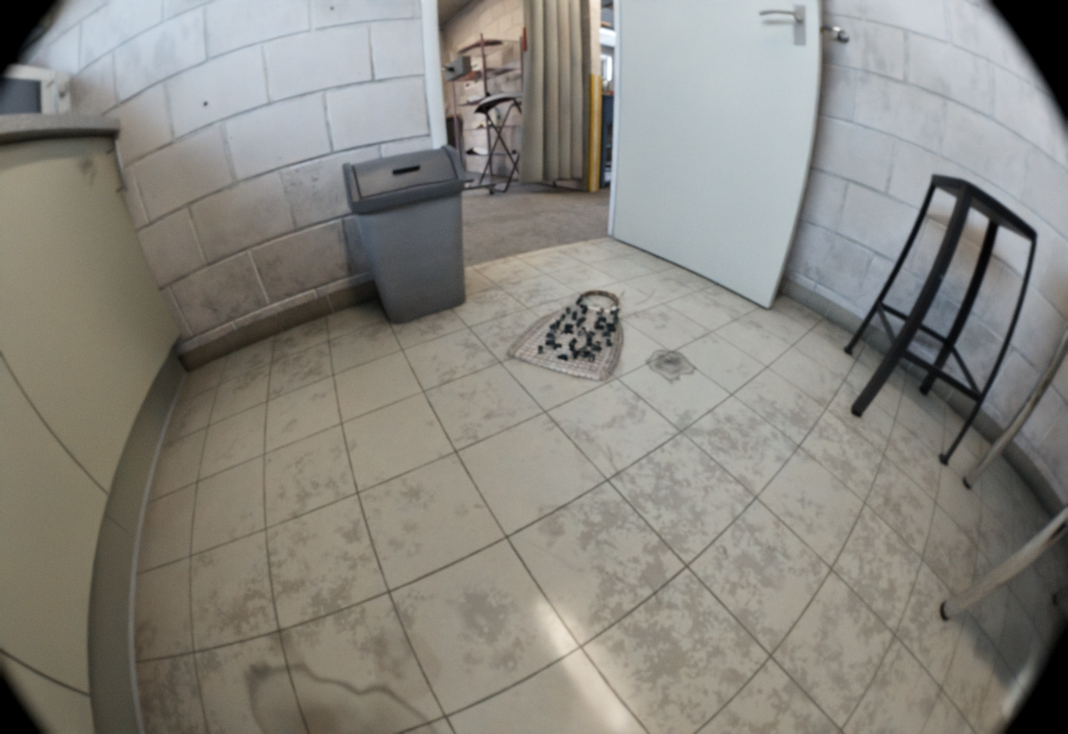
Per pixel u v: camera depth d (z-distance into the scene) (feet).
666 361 2.693
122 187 1.430
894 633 0.794
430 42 2.397
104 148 1.075
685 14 2.294
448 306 3.471
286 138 2.329
